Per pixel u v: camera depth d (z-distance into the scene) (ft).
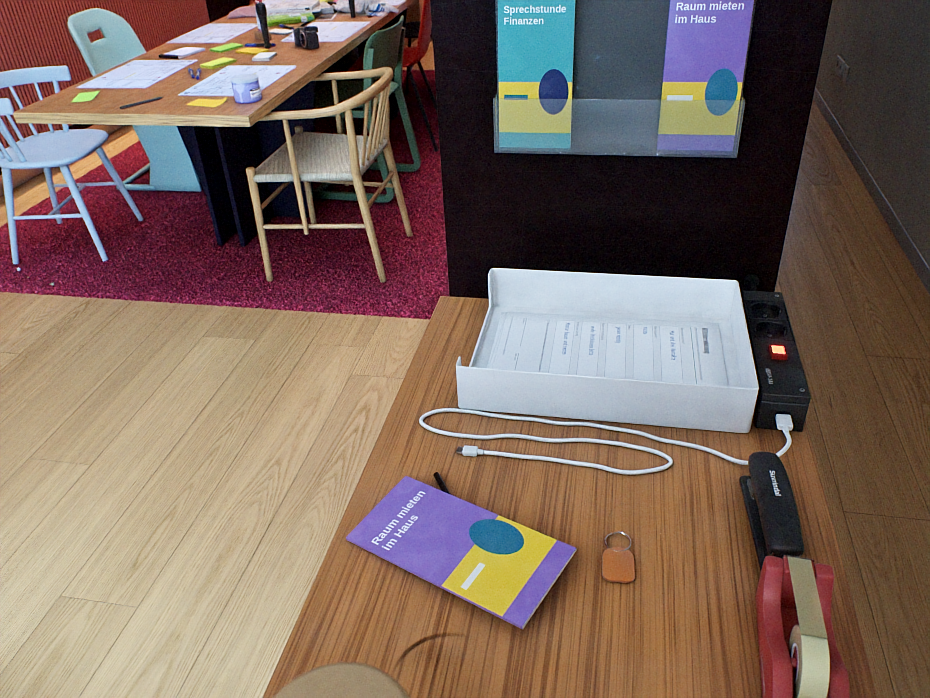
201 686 5.460
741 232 3.671
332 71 15.866
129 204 12.085
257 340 9.250
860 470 6.932
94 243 11.676
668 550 2.490
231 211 11.543
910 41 10.662
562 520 2.620
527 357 3.409
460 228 3.951
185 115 8.606
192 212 12.464
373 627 2.301
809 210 11.535
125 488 7.203
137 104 9.015
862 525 6.397
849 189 12.106
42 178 14.306
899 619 5.637
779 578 2.185
